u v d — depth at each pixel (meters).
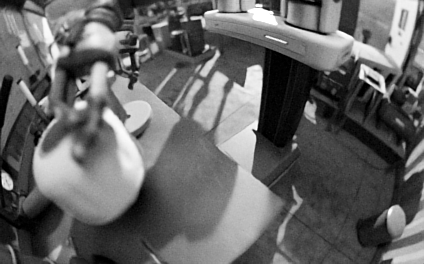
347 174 1.091
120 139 0.193
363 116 1.116
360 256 0.607
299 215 0.976
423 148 0.540
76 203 0.133
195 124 1.675
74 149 0.111
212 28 0.586
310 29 0.315
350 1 1.571
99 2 0.134
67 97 0.133
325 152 1.276
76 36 0.108
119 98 0.555
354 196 0.948
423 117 0.638
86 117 0.113
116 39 0.146
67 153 0.125
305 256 0.766
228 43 3.186
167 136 0.398
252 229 0.241
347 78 0.971
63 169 0.118
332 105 1.219
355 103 1.239
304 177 1.164
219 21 0.525
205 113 1.766
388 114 0.822
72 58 0.118
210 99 1.917
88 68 0.138
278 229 0.941
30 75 0.530
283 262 0.776
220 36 2.480
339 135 1.370
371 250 0.593
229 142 1.158
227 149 1.121
